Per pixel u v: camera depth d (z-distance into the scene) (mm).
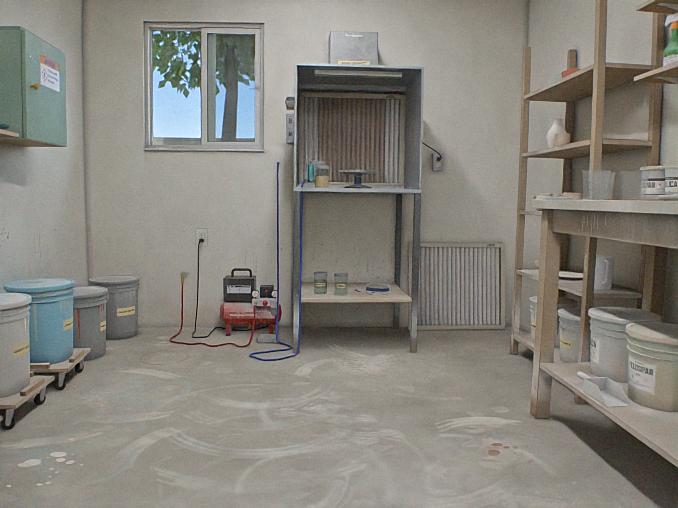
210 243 3585
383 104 3404
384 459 1806
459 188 3650
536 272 2912
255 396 2373
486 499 1558
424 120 3586
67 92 3193
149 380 2550
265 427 2050
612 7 2548
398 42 3520
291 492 1590
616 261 2541
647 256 2150
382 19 3498
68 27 3175
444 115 3591
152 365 2781
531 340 2900
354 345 3232
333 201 3606
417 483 1650
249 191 3565
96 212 3516
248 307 3426
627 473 1698
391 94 3395
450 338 3418
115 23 3395
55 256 3072
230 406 2252
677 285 2103
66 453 1791
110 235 3538
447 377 2661
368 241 3650
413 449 1881
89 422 2051
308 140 3414
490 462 1786
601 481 1651
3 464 1695
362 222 3633
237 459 1790
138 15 3399
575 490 1601
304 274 3647
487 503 1536
